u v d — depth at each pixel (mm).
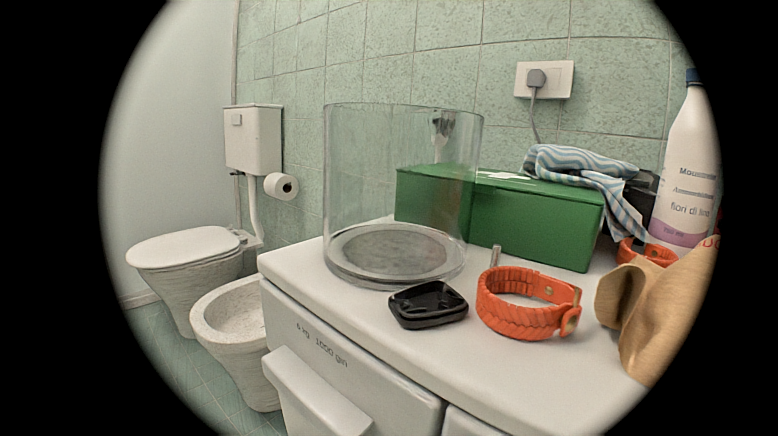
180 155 1310
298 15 1050
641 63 463
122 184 1098
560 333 166
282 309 241
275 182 1073
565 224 270
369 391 182
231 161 1292
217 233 1218
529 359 154
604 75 507
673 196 287
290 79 1131
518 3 578
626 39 470
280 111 1169
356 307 196
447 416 144
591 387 131
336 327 196
